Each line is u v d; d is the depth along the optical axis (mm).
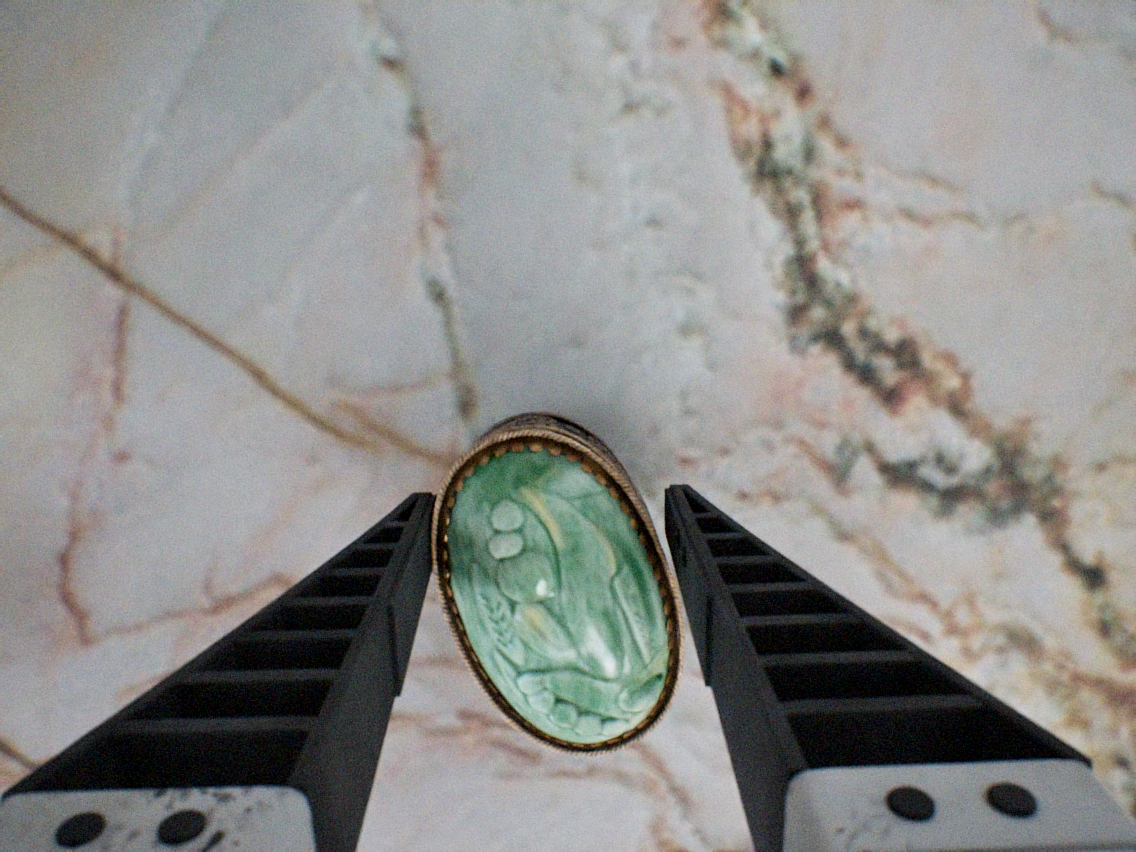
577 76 202
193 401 212
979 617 215
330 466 214
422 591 169
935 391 209
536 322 209
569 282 207
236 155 205
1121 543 212
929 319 207
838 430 210
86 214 208
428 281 208
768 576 151
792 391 209
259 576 217
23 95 205
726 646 129
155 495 215
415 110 203
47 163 206
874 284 206
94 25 203
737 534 163
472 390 211
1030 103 201
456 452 213
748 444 211
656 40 201
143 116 205
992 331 207
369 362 210
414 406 211
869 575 214
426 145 204
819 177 203
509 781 222
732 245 206
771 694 109
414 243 207
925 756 108
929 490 212
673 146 203
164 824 88
